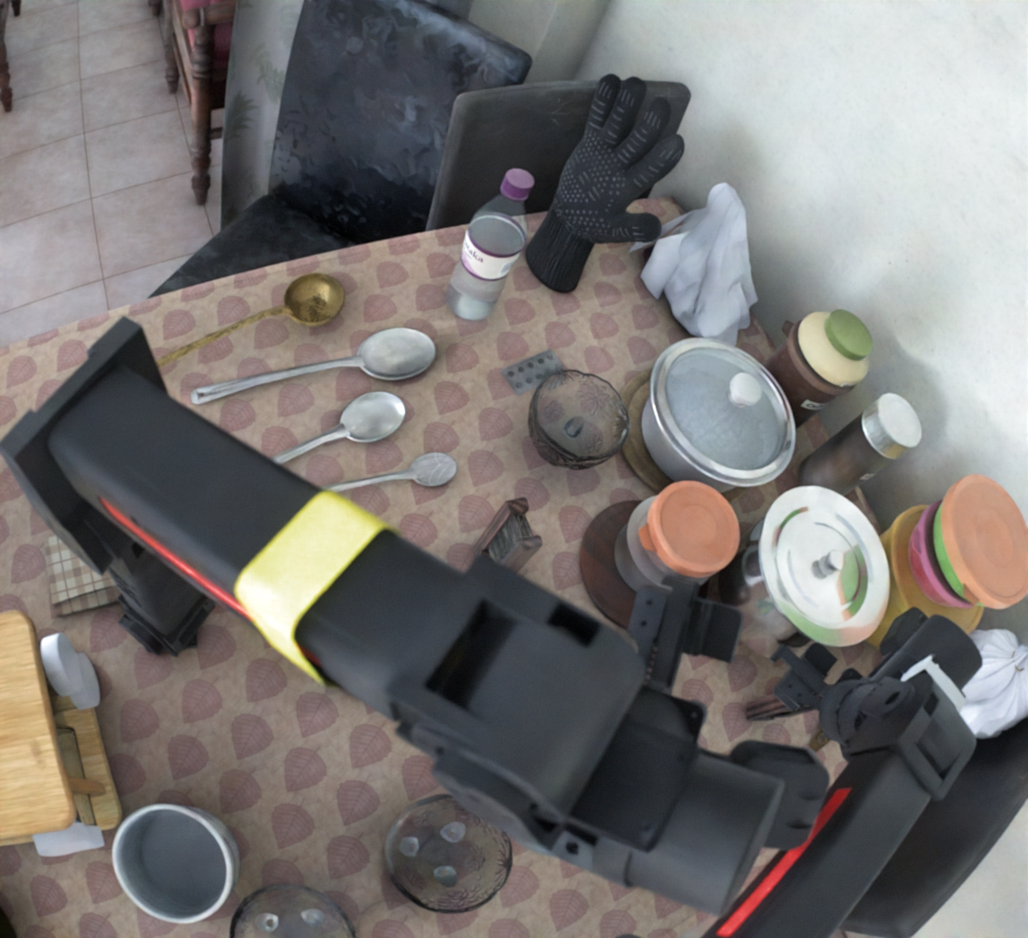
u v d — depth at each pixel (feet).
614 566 2.762
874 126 2.814
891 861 2.293
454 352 2.978
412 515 2.639
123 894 1.787
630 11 3.794
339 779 2.183
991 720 2.517
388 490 2.652
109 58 6.342
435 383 2.892
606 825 0.836
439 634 0.797
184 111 6.280
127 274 5.379
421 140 3.583
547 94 3.013
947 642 1.627
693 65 3.578
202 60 4.465
